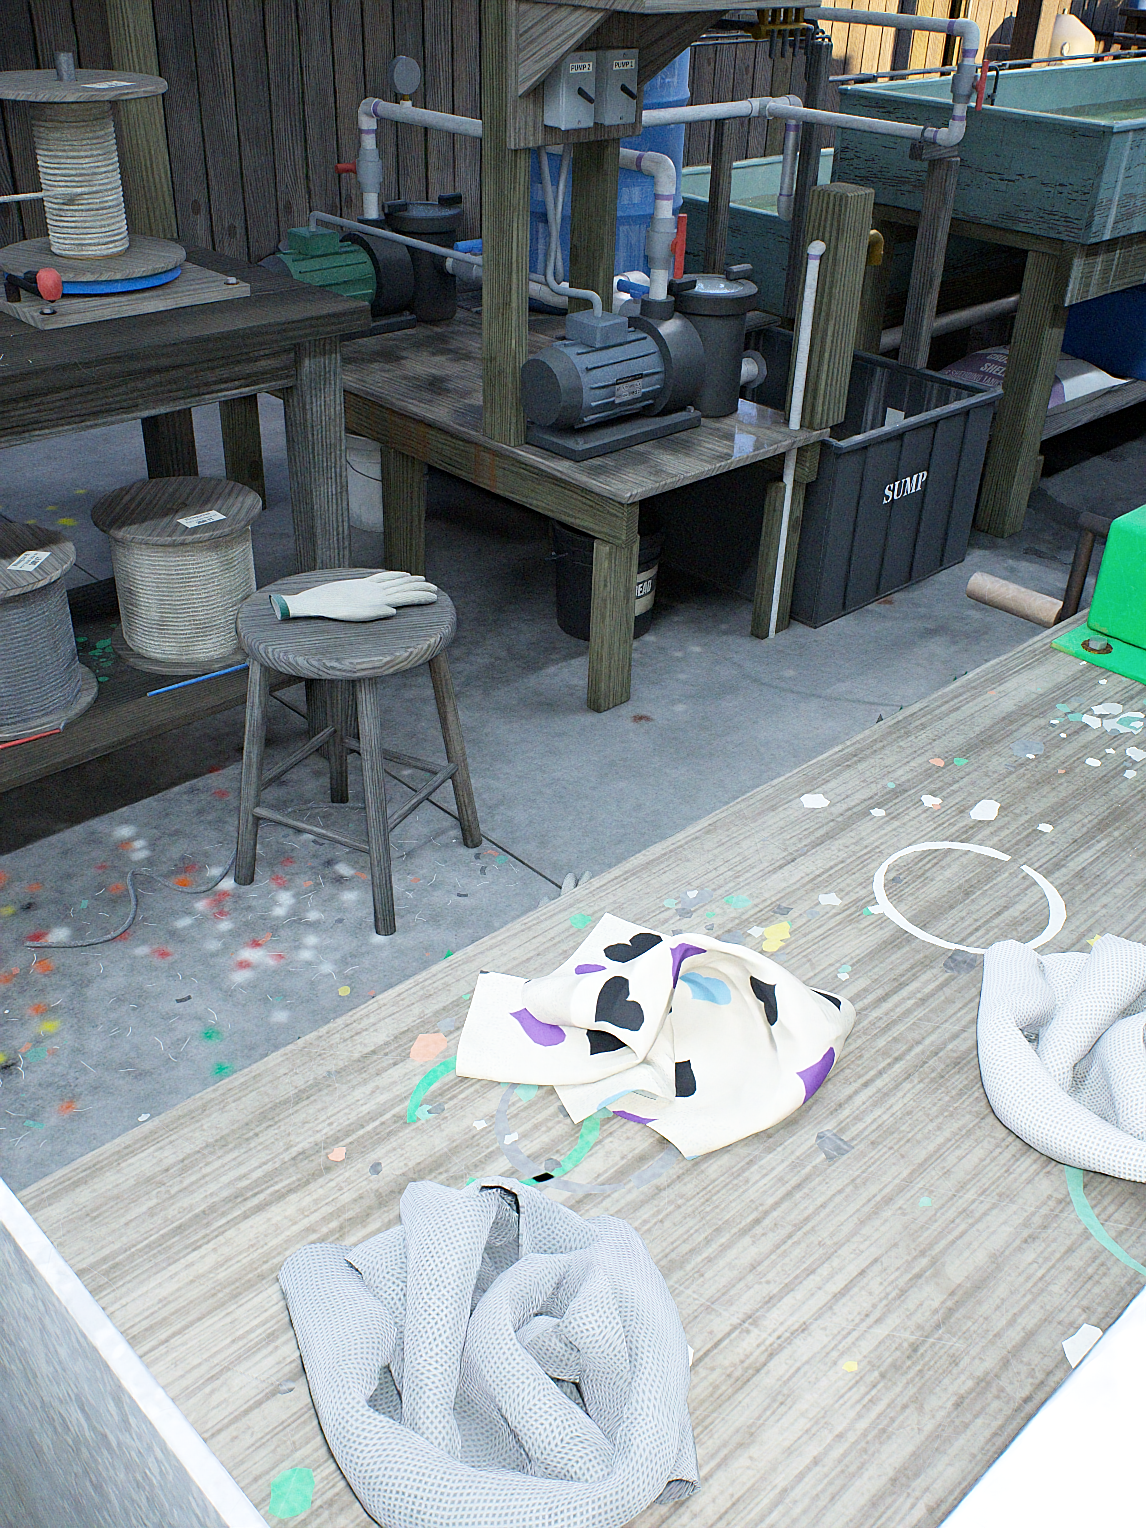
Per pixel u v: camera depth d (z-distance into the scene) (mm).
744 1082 686
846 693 2836
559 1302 564
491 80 2352
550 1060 691
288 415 2253
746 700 2799
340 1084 688
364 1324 536
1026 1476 86
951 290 4264
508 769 2553
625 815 2439
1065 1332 582
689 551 3271
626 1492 484
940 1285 599
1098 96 4192
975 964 779
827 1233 621
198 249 2450
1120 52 4253
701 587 3244
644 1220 624
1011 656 1100
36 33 4407
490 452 2709
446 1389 515
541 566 3314
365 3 5130
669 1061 690
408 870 2283
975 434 3209
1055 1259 613
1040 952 791
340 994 2024
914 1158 659
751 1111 664
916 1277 603
